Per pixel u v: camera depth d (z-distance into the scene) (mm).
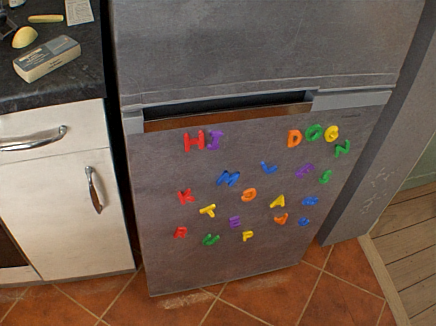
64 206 851
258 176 836
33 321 1149
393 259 1432
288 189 914
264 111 678
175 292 1239
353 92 711
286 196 937
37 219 861
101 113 677
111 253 1074
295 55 599
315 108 711
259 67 600
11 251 933
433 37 723
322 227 1426
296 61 609
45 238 931
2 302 1172
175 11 485
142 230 881
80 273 1125
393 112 930
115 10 459
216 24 518
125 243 1049
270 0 507
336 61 631
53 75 602
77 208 870
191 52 544
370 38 606
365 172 1104
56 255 1009
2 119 614
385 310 1278
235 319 1243
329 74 651
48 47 616
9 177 728
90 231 958
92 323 1182
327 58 620
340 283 1355
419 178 1577
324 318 1258
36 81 589
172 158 714
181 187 792
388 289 1335
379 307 1287
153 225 877
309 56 607
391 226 1544
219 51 556
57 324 1159
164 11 480
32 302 1198
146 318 1219
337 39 592
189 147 691
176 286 1201
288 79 633
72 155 736
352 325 1239
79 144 719
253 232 1040
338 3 534
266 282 1346
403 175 1195
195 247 1017
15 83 584
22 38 653
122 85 556
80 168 770
